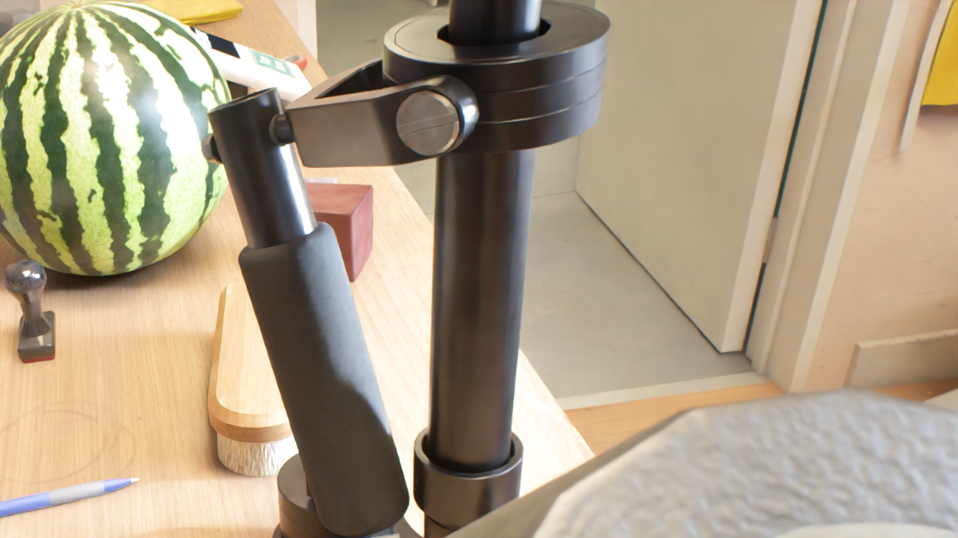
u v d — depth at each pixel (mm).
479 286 319
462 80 272
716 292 2053
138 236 700
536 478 521
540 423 556
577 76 270
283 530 487
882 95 1617
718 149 1984
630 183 2396
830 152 1723
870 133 1652
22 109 668
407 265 721
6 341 722
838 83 1680
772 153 1830
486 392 341
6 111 675
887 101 1623
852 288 1810
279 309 363
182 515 540
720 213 2003
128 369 667
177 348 679
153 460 583
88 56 659
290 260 355
